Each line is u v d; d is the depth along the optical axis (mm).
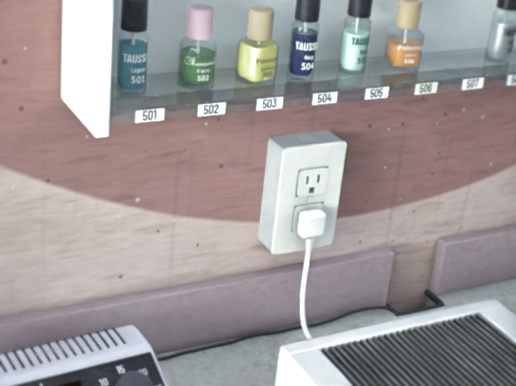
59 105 911
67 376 891
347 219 1127
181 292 1032
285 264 1112
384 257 1144
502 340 975
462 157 1170
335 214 1068
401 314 1164
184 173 1002
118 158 961
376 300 1166
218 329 1074
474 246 1205
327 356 929
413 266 1207
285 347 929
